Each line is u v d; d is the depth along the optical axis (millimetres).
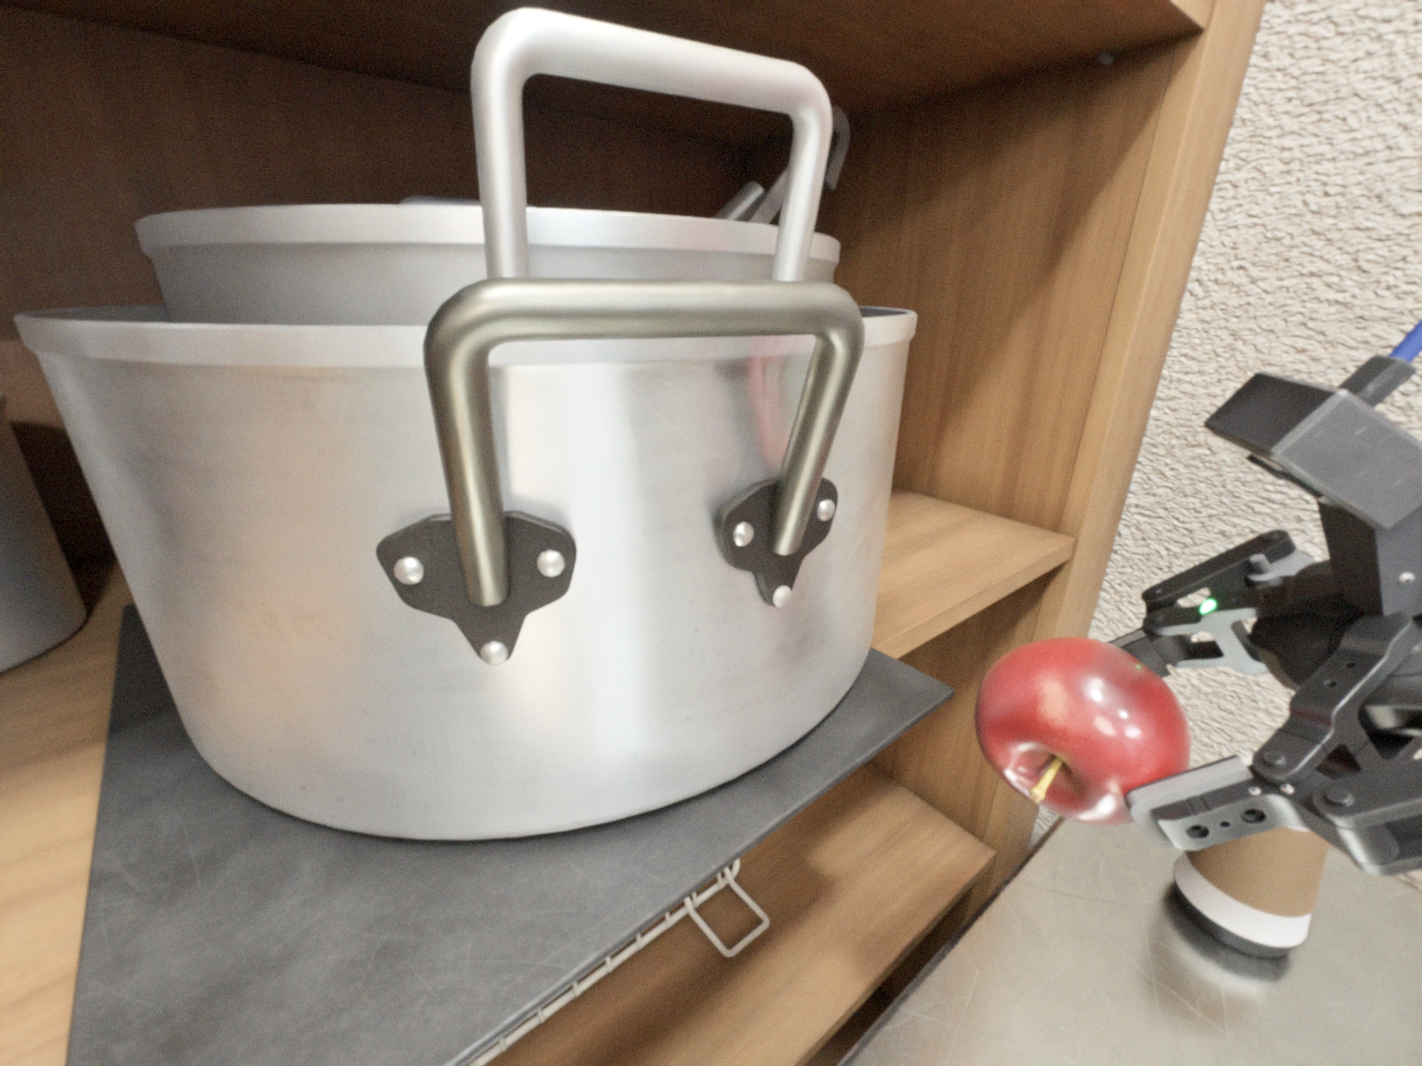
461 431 138
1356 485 172
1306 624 217
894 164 583
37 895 214
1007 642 605
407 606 186
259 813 242
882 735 287
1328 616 214
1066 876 413
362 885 213
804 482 192
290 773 221
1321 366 457
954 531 544
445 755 208
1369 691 184
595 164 624
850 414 231
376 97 498
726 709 236
